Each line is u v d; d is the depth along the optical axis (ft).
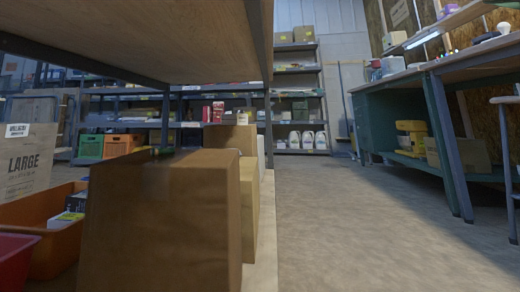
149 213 1.304
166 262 1.236
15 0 1.898
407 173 8.621
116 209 1.334
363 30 14.837
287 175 8.457
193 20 2.315
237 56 3.700
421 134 7.275
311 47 14.865
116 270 1.261
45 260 1.795
